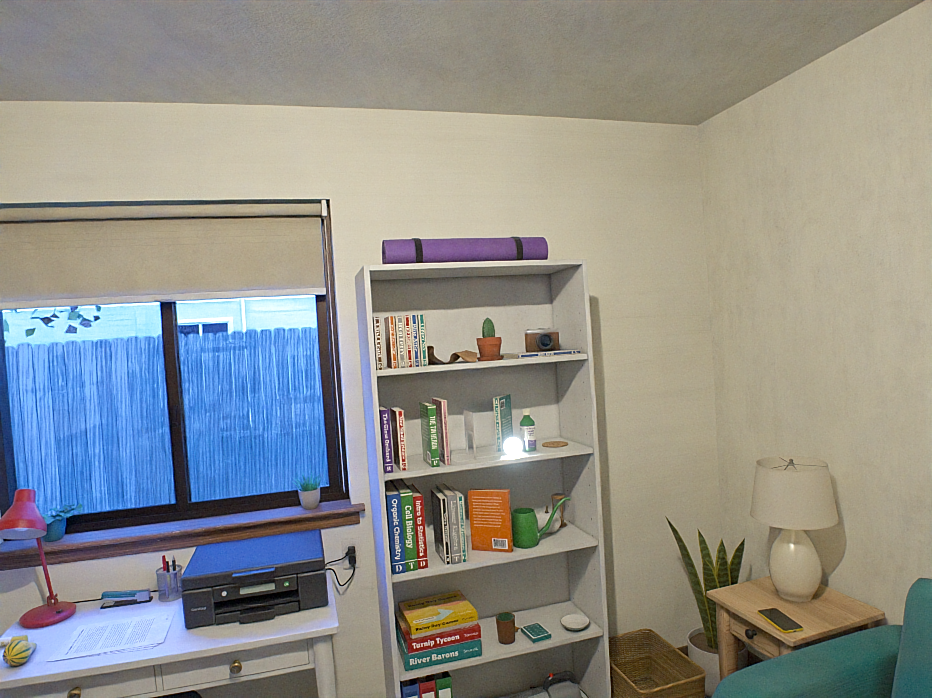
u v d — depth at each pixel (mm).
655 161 2527
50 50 1569
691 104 2331
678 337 2559
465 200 2285
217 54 1688
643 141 2510
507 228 2334
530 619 2237
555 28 1682
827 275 1999
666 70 2003
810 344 2090
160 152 1978
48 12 1393
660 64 1954
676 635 2562
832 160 1940
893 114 1717
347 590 2159
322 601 1764
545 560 2347
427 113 2242
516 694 2304
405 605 2102
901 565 1792
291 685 2101
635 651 2443
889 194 1755
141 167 1961
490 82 2024
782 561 1944
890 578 1831
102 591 1927
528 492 2325
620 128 2478
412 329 1951
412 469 1943
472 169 2293
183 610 1655
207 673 1581
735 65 1986
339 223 2150
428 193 2244
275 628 1647
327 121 2137
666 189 2542
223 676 1593
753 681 1464
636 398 2500
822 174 1984
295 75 1865
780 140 2147
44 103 1875
